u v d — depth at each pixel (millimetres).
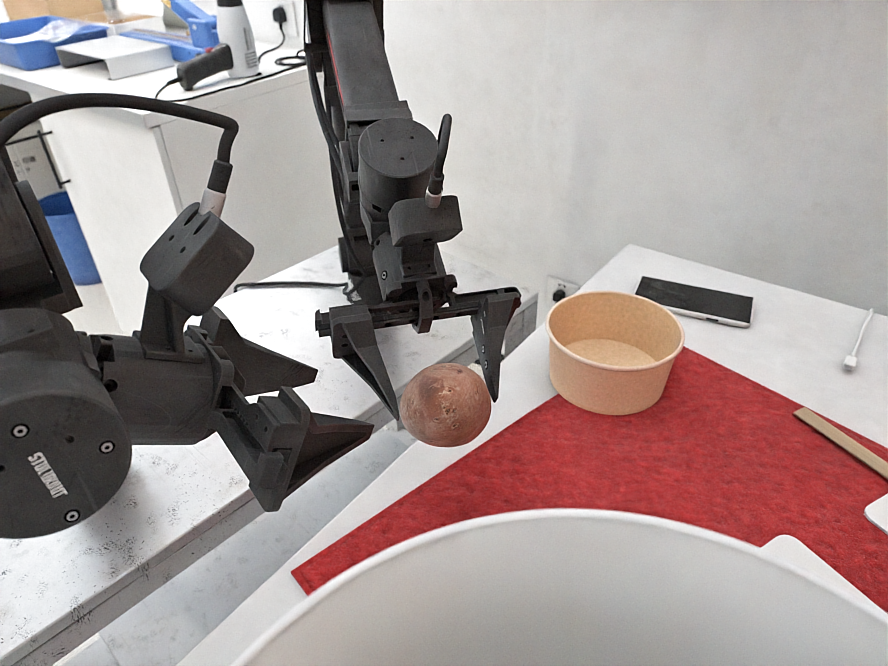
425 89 1598
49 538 633
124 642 944
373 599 213
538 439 666
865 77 1045
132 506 663
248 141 1510
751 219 1265
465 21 1439
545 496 604
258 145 1537
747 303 857
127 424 312
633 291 906
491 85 1477
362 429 385
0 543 629
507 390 737
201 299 314
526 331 1010
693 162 1280
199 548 660
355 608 210
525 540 224
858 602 191
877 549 550
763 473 622
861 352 781
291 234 1721
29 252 261
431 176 422
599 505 594
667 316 723
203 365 338
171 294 306
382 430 1296
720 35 1143
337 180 805
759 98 1154
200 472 700
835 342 798
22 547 625
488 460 643
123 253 1712
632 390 668
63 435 238
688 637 232
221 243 309
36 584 591
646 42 1225
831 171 1140
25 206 292
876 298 1195
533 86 1414
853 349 786
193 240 311
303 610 198
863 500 593
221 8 1417
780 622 208
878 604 509
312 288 1011
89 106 269
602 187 1430
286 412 321
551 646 255
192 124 1381
